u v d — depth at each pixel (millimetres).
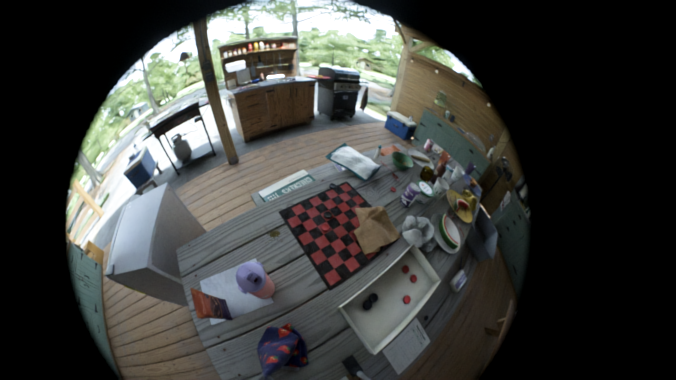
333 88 2100
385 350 606
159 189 638
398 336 635
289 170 1905
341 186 724
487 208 1542
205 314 309
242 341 418
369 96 4382
